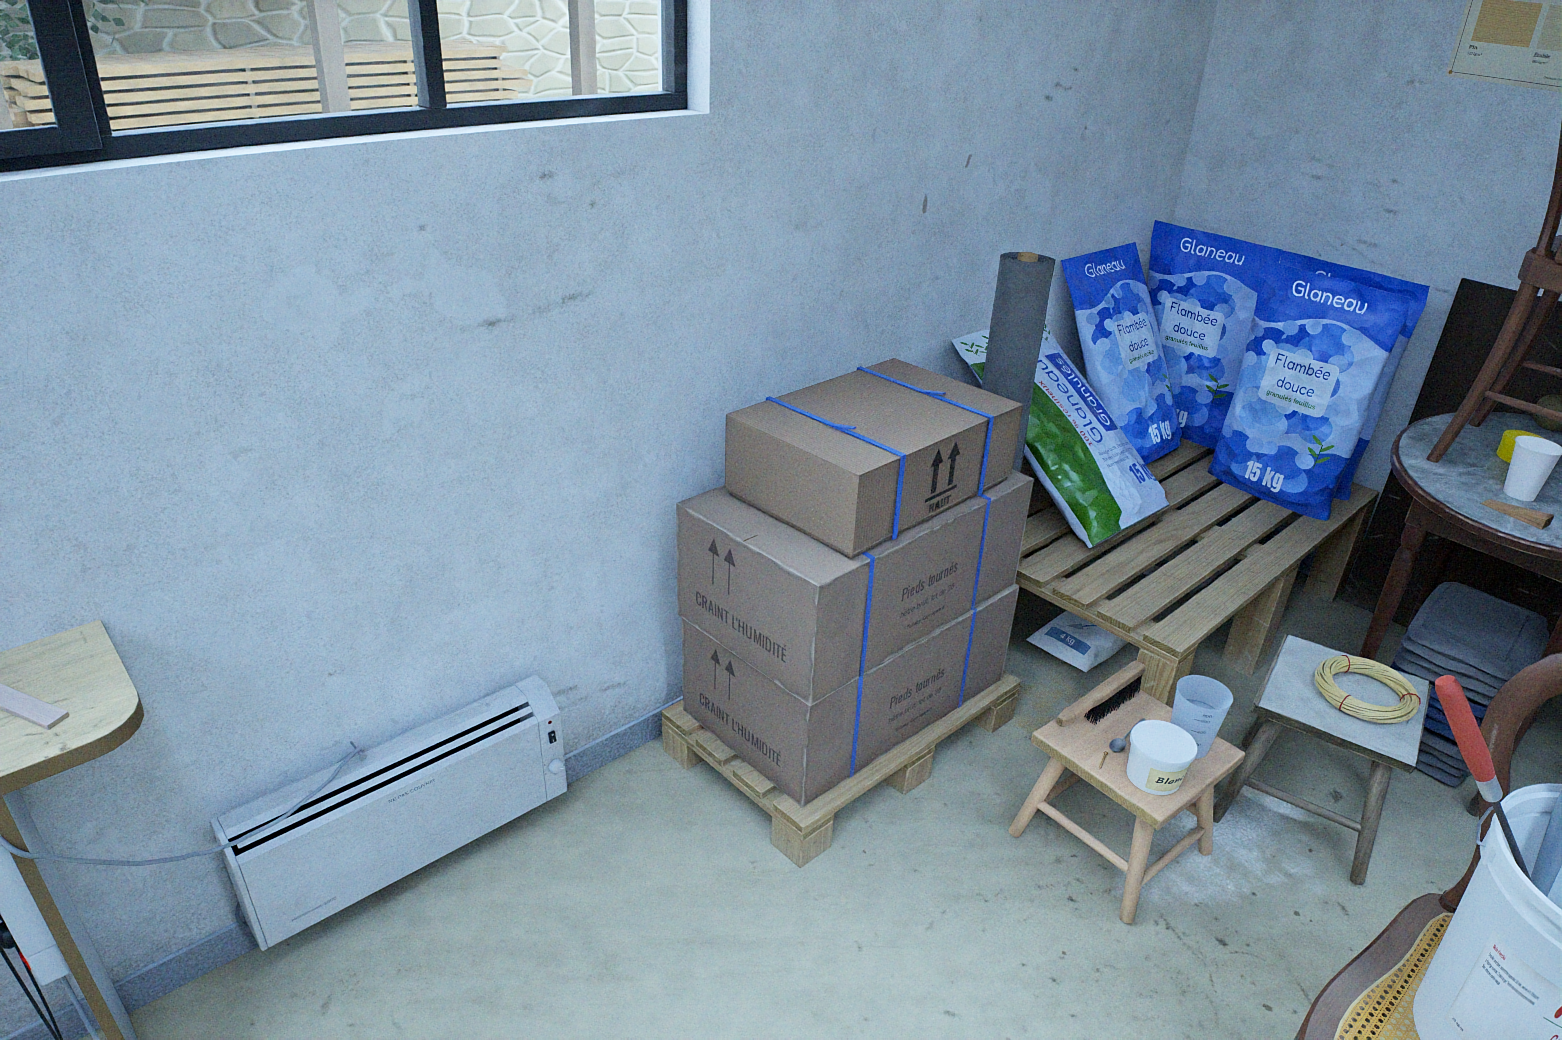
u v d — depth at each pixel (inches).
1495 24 90.63
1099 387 109.75
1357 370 97.16
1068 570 94.66
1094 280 109.82
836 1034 66.61
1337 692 77.90
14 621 51.50
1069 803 86.42
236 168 50.59
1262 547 99.12
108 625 55.02
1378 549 112.36
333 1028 65.10
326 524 61.89
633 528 79.98
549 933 72.70
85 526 52.23
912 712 84.23
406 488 64.77
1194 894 78.02
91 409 50.29
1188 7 105.15
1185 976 71.37
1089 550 97.21
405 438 63.33
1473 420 90.05
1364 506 108.82
